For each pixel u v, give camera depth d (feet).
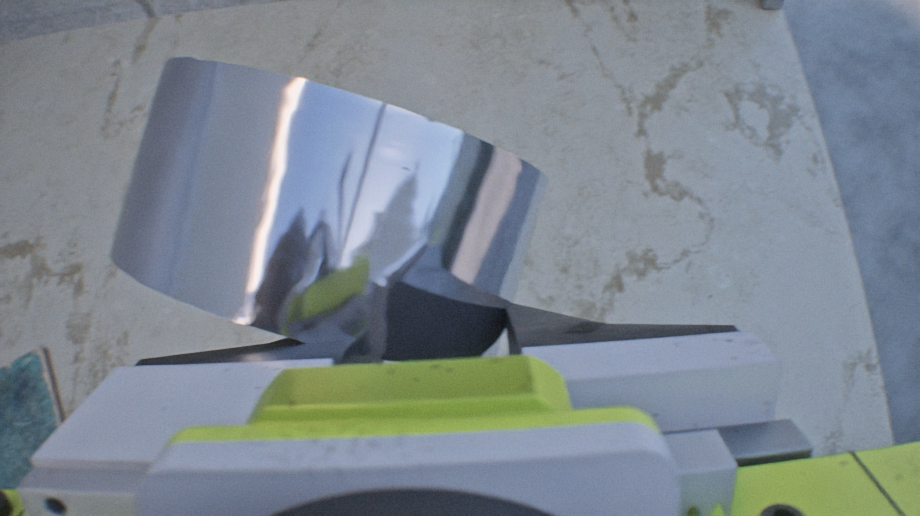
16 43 2.126
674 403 0.317
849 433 1.292
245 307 0.404
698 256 1.508
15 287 1.660
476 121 1.739
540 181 0.508
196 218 0.412
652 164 1.629
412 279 0.429
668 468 0.203
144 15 2.068
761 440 0.305
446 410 0.226
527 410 0.226
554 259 1.541
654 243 1.534
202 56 1.961
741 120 1.664
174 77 0.446
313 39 1.938
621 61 1.785
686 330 0.370
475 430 0.219
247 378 0.334
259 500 0.208
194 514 0.210
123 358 1.535
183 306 1.582
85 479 0.261
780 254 1.489
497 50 1.844
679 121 1.679
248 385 0.326
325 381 0.243
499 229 0.470
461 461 0.203
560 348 0.343
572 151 1.668
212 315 1.563
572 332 0.389
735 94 1.702
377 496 0.199
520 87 1.776
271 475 0.205
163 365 0.352
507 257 0.489
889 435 1.277
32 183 1.816
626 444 0.204
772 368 0.311
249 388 0.323
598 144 1.670
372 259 0.415
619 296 1.485
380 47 1.893
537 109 1.737
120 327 1.573
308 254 0.406
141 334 1.559
